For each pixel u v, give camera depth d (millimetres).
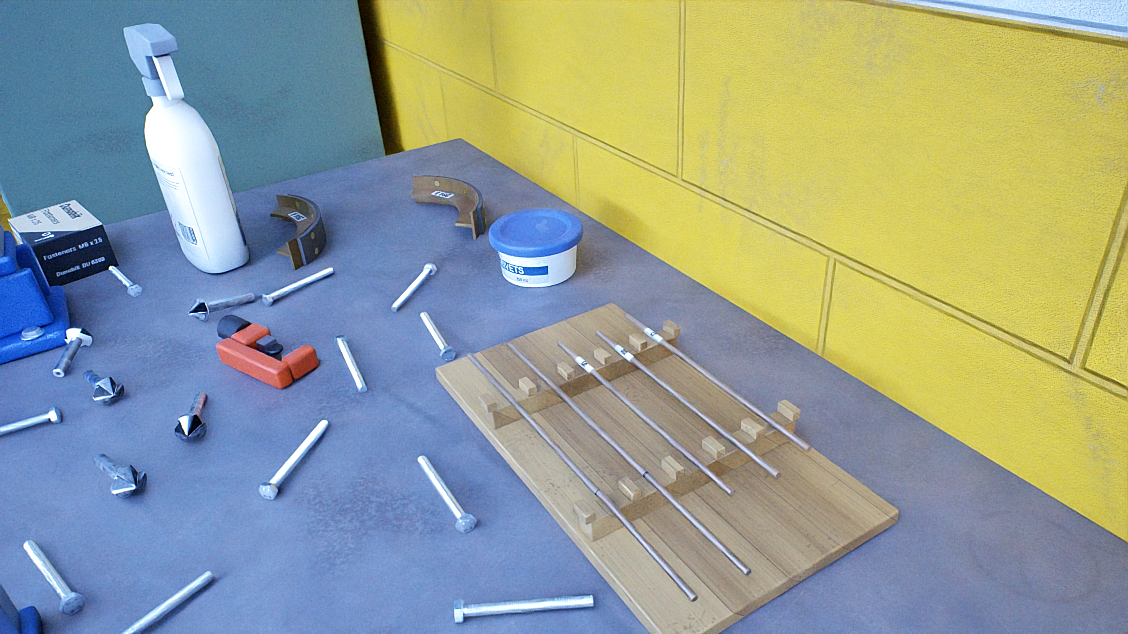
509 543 546
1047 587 490
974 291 555
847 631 473
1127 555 507
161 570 544
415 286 846
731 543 519
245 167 1381
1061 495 547
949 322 581
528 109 1040
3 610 476
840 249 649
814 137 635
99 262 931
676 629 467
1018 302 529
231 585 529
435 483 589
